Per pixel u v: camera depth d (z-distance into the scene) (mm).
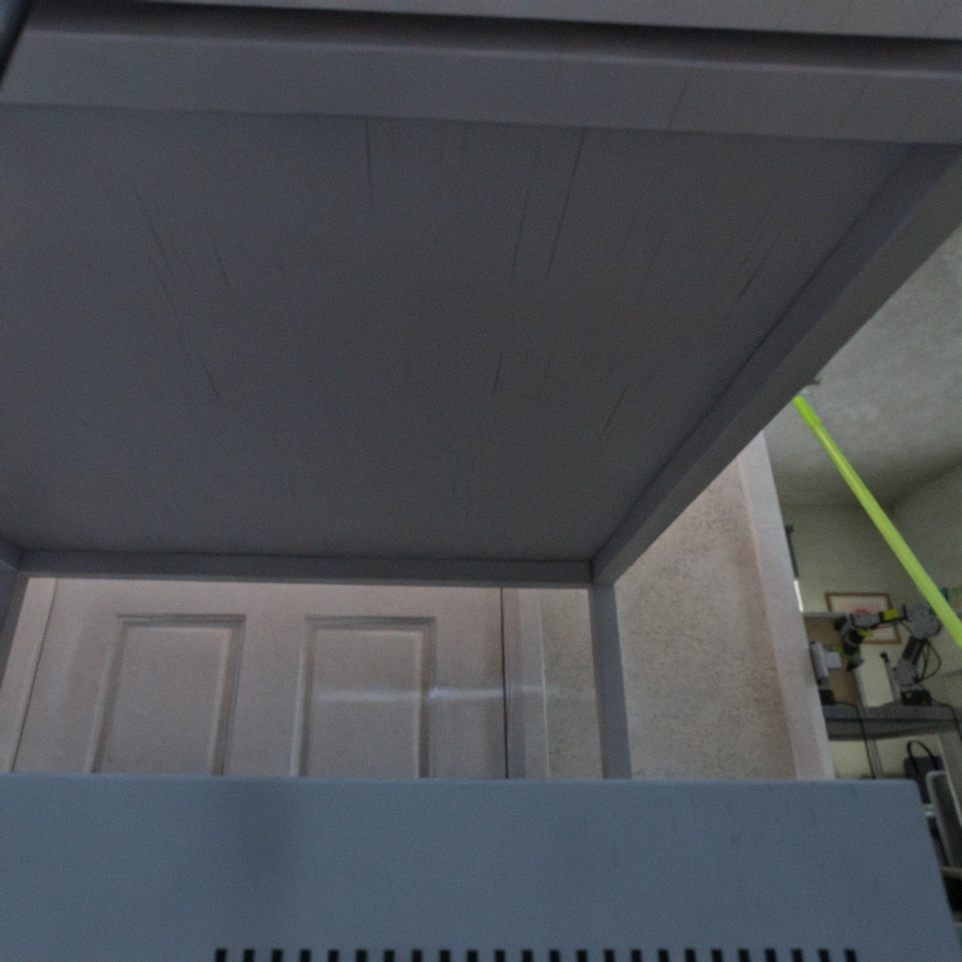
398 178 358
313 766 1111
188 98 283
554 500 748
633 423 593
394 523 814
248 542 880
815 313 418
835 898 252
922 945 247
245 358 509
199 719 1138
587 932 245
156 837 252
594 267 418
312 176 358
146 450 646
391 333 480
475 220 385
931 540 4240
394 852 253
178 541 880
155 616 1212
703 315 458
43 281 432
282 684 1161
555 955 241
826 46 276
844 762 3920
